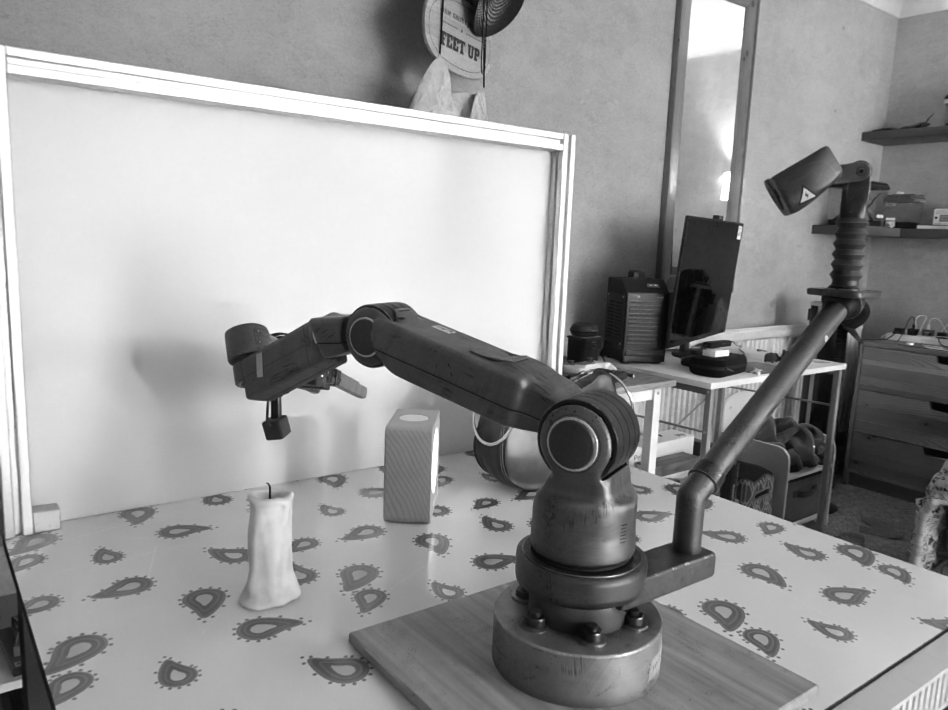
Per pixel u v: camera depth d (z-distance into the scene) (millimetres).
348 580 824
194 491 1050
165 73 919
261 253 1056
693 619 769
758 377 2271
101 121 912
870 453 3510
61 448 940
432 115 1155
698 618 772
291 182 1067
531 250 1356
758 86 3060
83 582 795
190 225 993
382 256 1174
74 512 960
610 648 601
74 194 906
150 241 966
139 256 961
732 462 706
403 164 1171
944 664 709
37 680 911
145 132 943
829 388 3132
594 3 2448
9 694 1399
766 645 725
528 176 1326
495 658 648
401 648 672
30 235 885
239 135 1013
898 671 694
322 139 1085
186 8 1698
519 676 615
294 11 1850
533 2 2295
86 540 899
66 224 906
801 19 3174
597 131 2542
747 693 625
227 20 1756
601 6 2468
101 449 969
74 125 895
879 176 3795
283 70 1855
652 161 2735
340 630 720
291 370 771
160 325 989
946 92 3531
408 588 811
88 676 631
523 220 1334
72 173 902
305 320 1112
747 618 776
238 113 1008
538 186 1343
